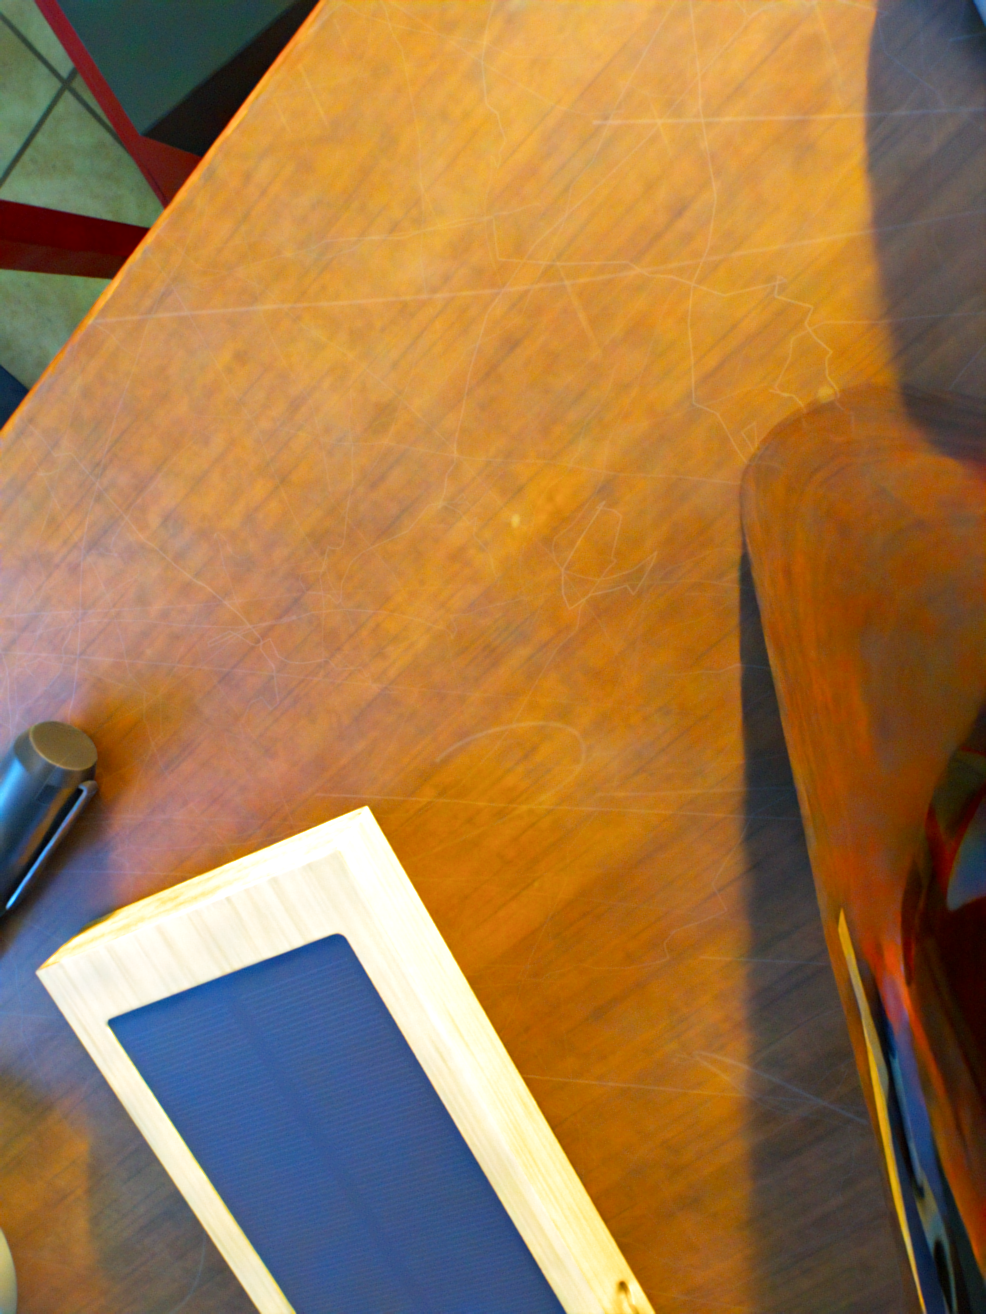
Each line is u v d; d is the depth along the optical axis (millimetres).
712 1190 232
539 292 181
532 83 171
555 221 177
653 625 195
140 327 198
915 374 173
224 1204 236
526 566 197
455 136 176
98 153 981
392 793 217
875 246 169
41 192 1003
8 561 219
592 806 209
